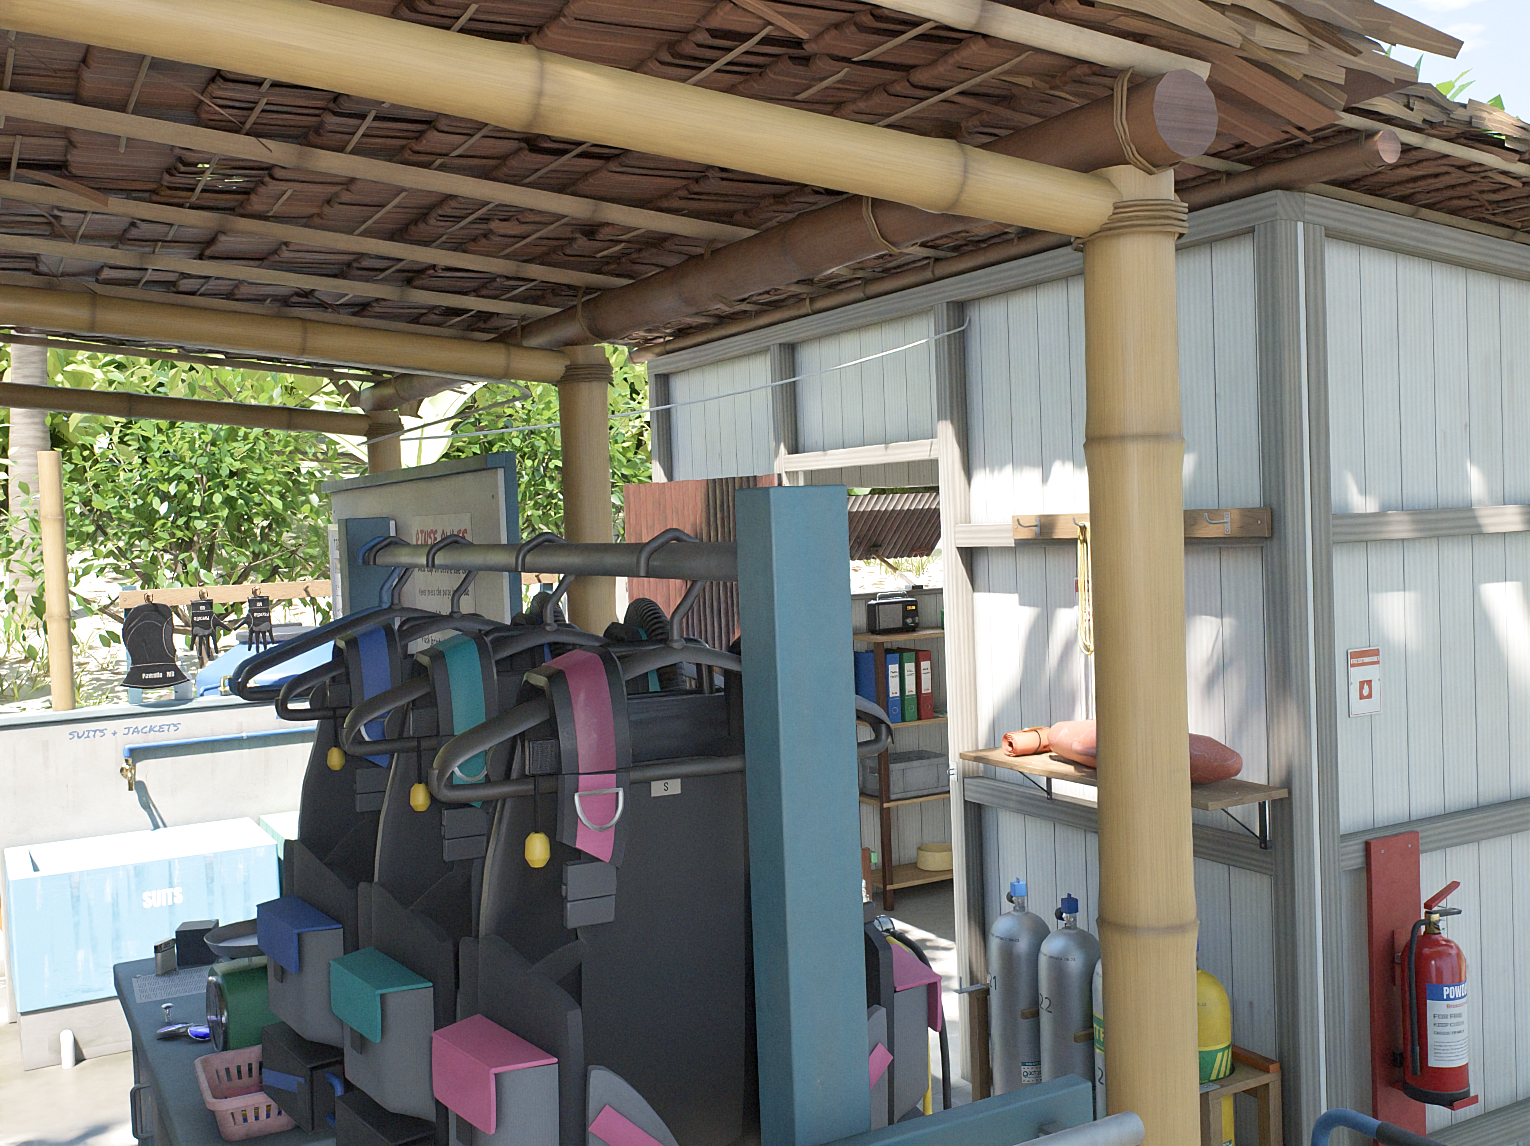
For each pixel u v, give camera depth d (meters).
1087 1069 3.916
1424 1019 3.535
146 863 5.334
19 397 3.213
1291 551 3.489
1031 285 4.335
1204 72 1.293
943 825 7.289
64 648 5.767
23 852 5.573
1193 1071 1.325
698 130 1.091
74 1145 4.511
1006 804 4.479
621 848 1.267
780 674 1.122
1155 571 1.295
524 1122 1.189
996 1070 4.170
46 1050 5.194
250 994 2.764
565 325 2.412
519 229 2.072
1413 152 3.484
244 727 6.087
